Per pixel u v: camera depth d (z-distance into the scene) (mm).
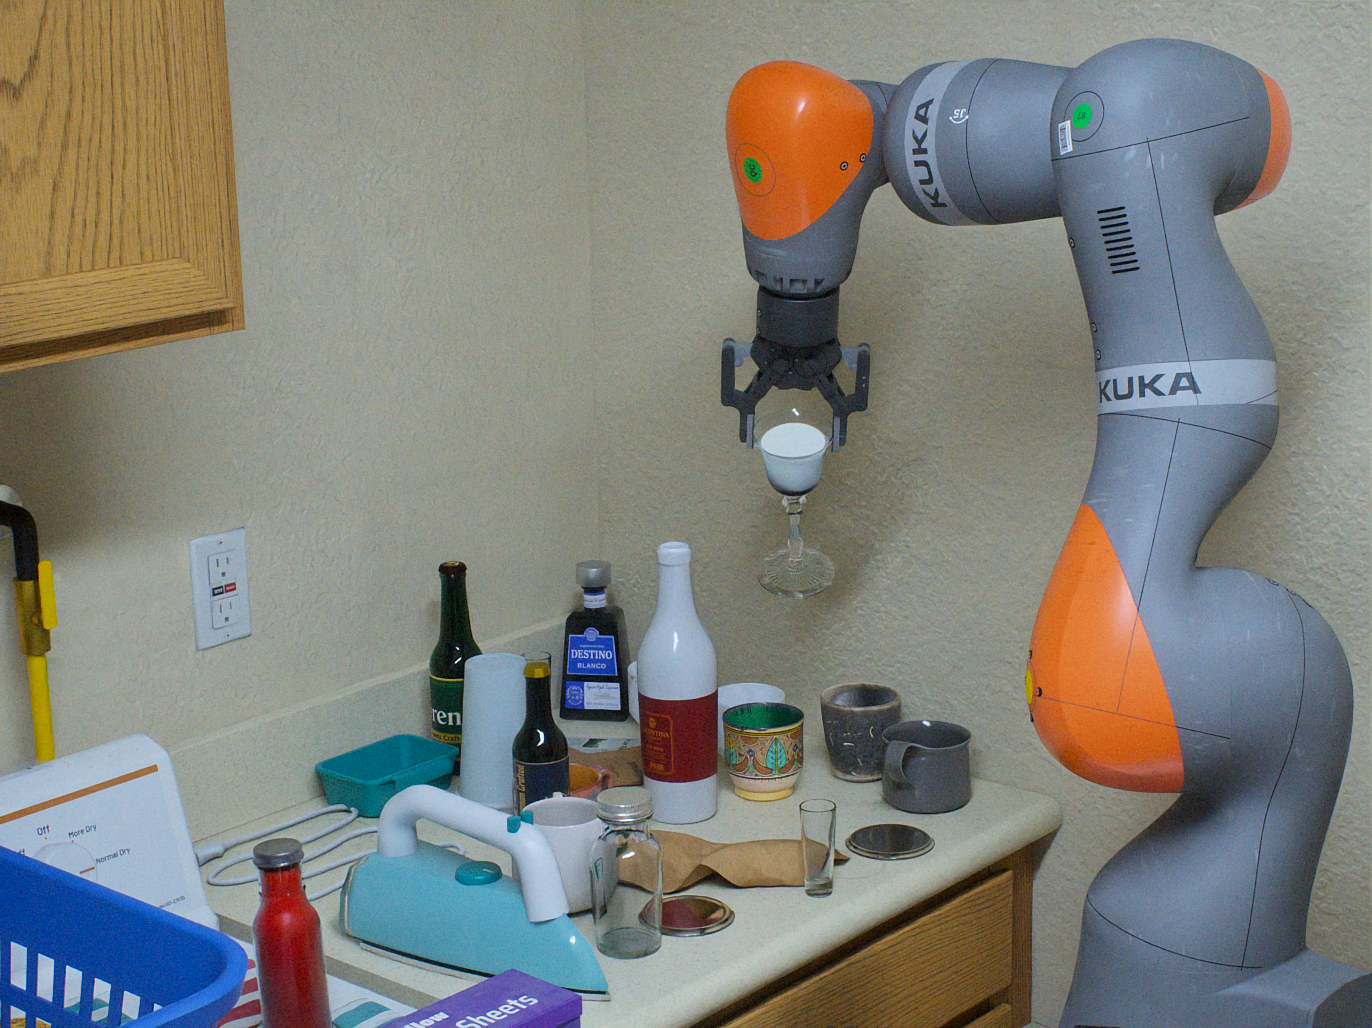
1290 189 2227
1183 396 1808
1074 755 1825
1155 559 1801
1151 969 1846
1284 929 1846
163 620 2420
